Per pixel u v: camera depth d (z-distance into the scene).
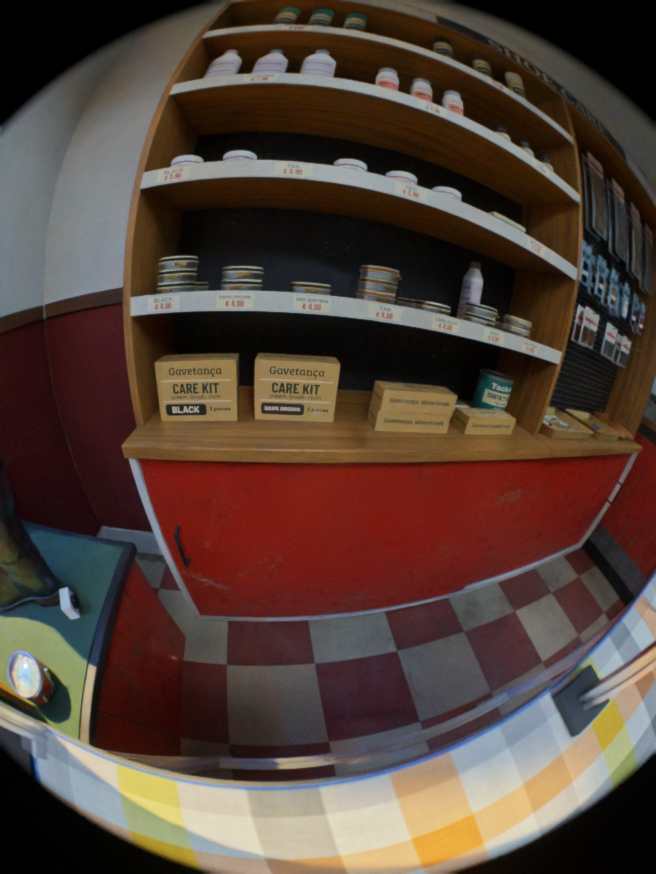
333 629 0.887
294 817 0.051
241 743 0.454
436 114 0.256
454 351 0.784
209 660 0.698
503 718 0.118
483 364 0.819
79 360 0.616
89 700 0.179
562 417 0.855
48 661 0.191
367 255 0.619
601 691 0.080
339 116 0.332
